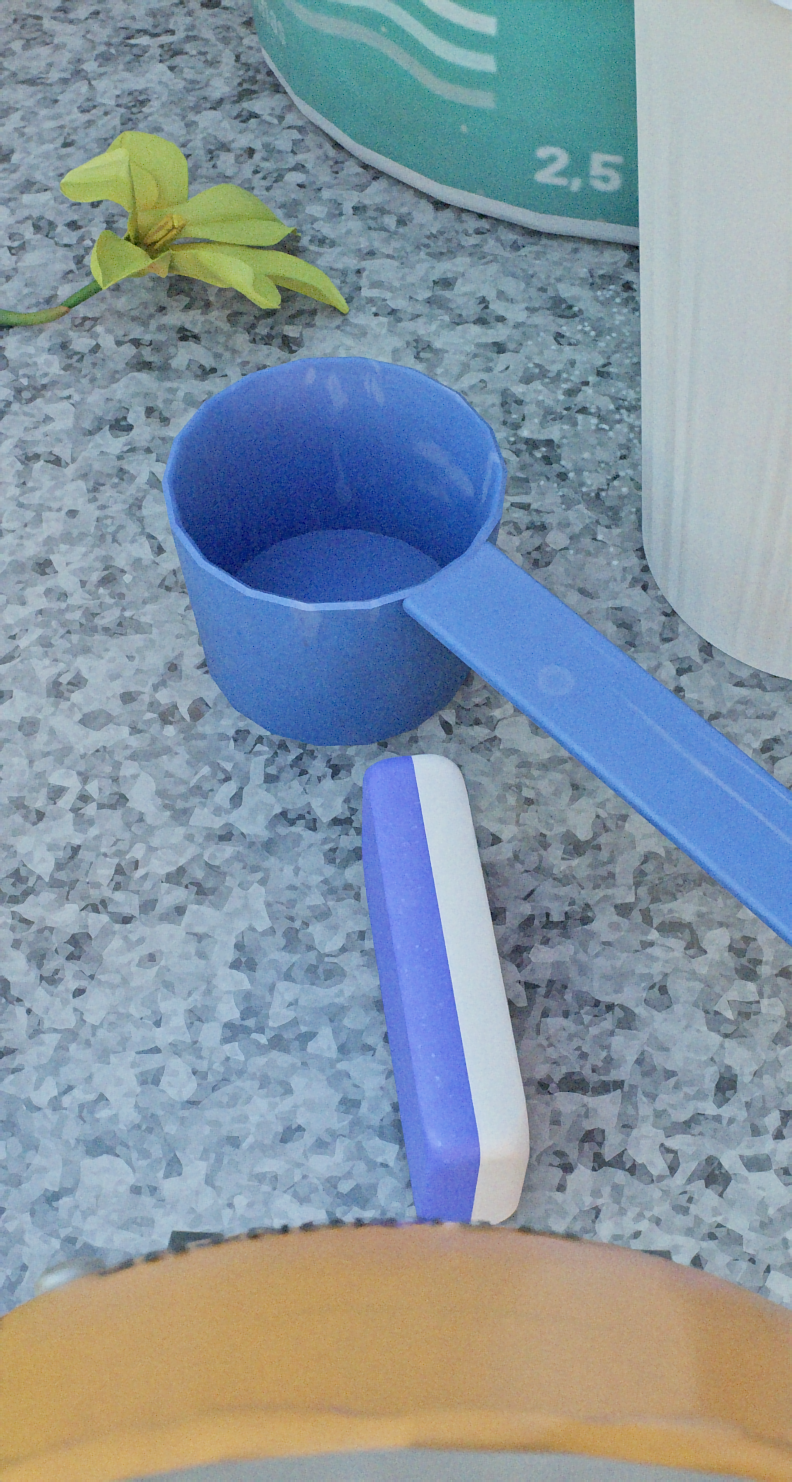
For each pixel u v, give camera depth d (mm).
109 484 316
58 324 338
